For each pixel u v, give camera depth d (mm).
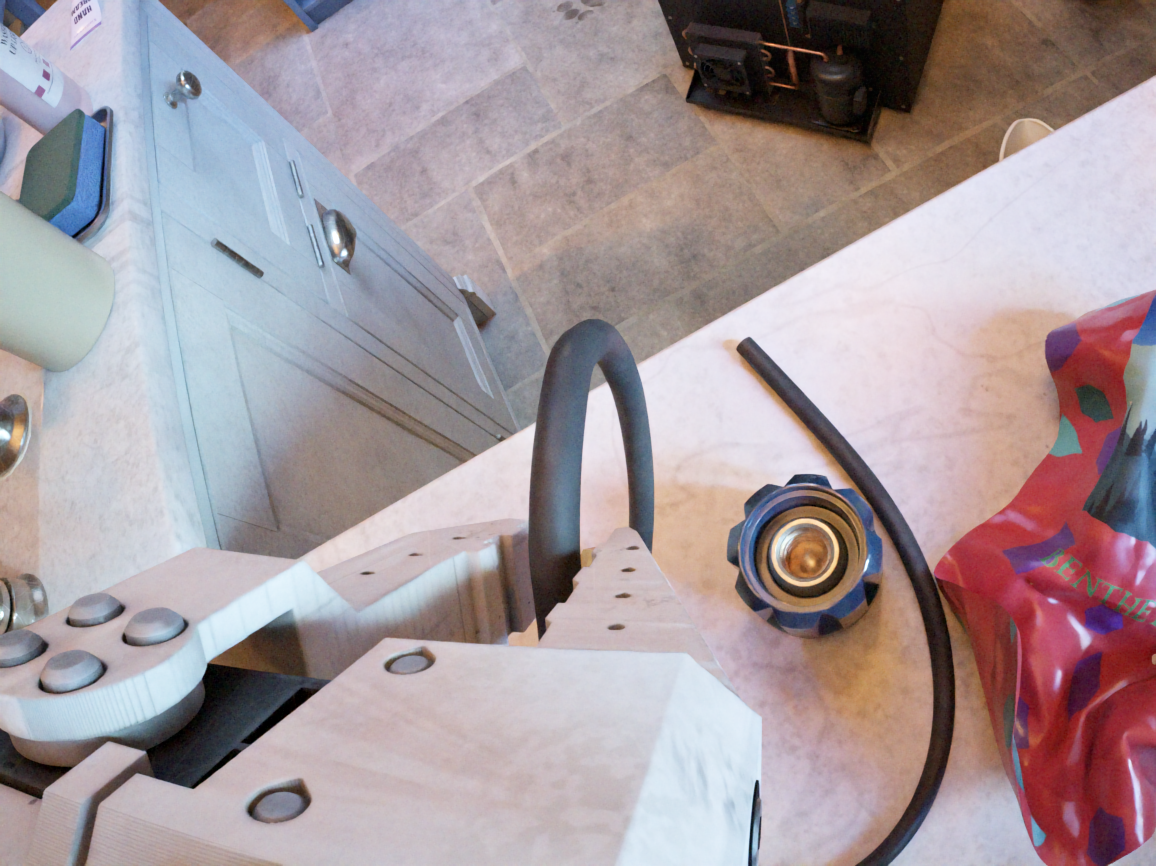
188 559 85
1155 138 280
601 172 1492
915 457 284
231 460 510
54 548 429
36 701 53
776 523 268
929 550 274
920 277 302
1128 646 233
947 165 1265
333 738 55
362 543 353
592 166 1503
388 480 750
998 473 272
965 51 1310
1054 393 272
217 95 783
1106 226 280
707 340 325
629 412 203
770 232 1342
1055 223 288
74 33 626
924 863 241
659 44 1540
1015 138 945
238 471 512
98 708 55
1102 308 252
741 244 1353
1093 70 1212
